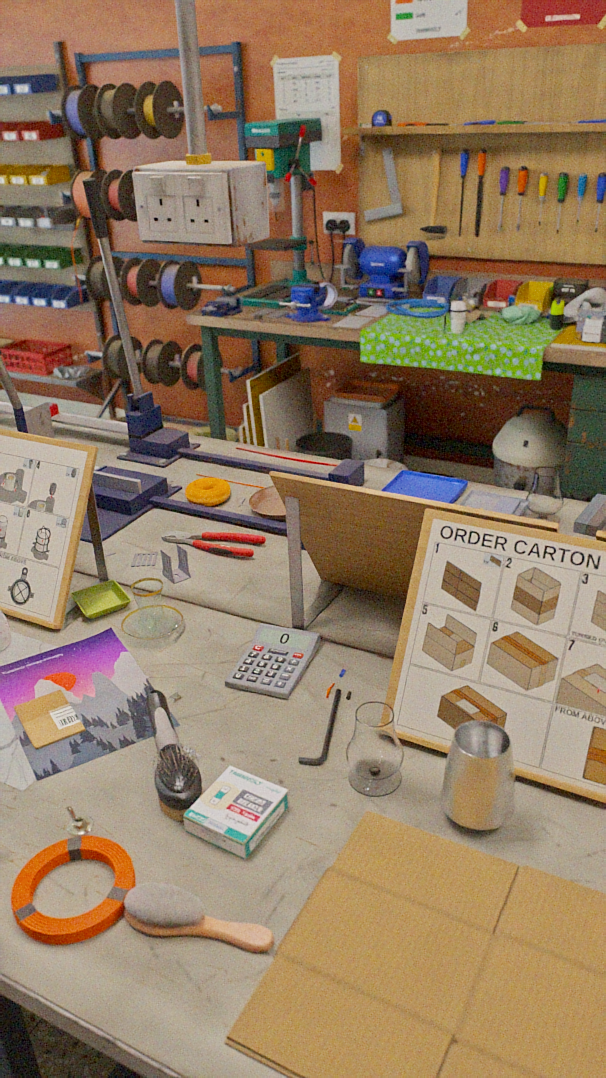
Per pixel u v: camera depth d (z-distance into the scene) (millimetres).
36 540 1519
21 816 1111
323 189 3677
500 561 1166
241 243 1157
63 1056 1661
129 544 1763
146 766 1184
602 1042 817
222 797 1089
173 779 1098
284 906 974
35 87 3917
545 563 1140
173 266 3903
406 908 957
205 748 1211
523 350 2844
